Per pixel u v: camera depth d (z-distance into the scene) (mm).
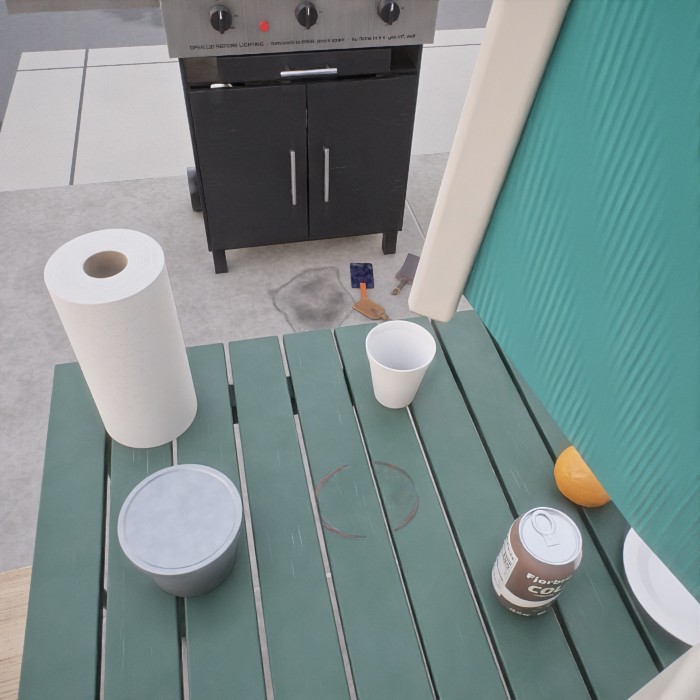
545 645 621
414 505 718
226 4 1484
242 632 619
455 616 637
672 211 93
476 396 826
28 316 1928
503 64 94
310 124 1748
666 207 93
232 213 1899
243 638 616
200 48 1541
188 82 1617
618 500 129
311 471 744
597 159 96
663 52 83
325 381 834
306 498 719
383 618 633
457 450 769
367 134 1807
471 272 125
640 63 86
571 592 657
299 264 2133
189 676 592
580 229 104
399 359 819
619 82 89
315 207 1947
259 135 1739
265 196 1881
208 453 754
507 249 116
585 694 593
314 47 1597
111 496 712
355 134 1799
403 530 697
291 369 846
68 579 648
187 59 1705
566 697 591
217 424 782
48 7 1448
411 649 614
